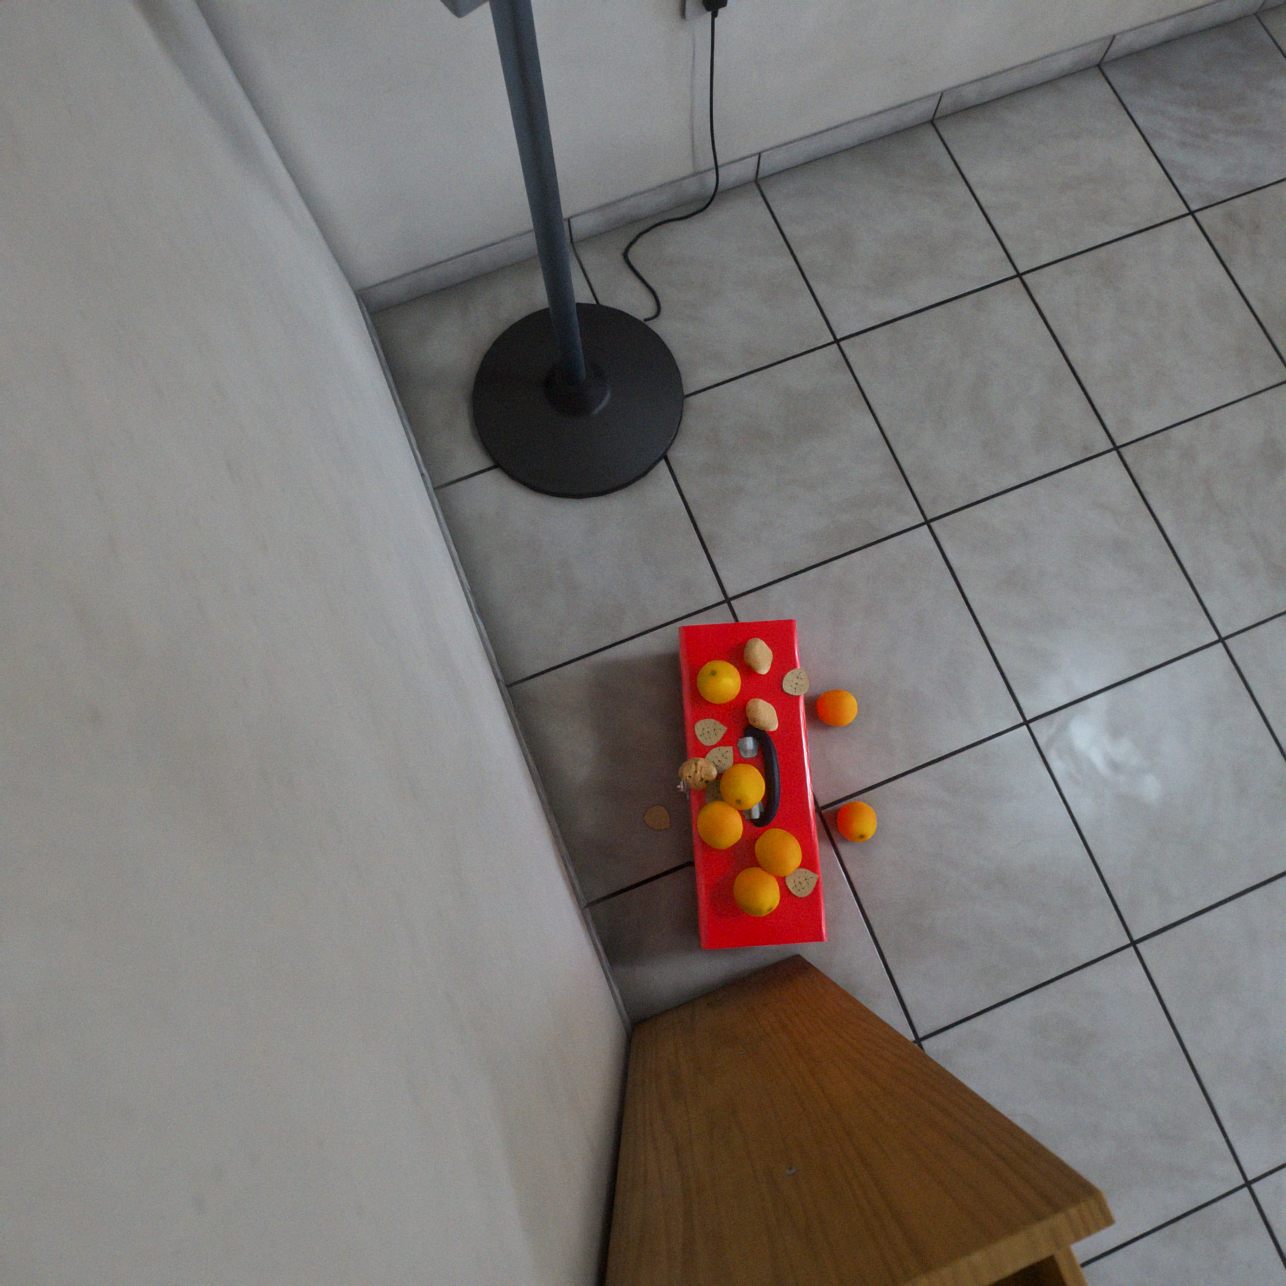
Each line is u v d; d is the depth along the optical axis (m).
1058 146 1.738
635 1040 1.260
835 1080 0.769
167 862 0.274
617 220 1.676
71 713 0.254
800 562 1.549
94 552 0.303
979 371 1.629
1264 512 1.566
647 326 1.631
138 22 0.686
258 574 0.468
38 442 0.294
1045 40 1.660
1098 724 1.483
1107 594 1.533
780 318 1.655
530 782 1.358
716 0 1.267
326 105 1.225
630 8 1.264
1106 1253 1.308
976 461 1.590
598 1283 0.588
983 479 1.582
